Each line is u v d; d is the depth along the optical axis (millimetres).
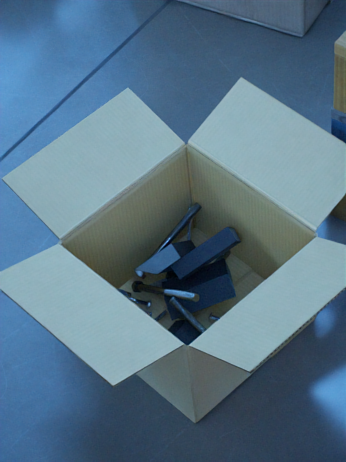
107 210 1829
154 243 1967
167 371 1767
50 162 1840
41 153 1844
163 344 1653
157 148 1875
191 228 2022
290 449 1774
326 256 1708
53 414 1839
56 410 1842
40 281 1715
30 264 1738
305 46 2279
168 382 1789
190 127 2175
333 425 1793
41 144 2176
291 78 2231
